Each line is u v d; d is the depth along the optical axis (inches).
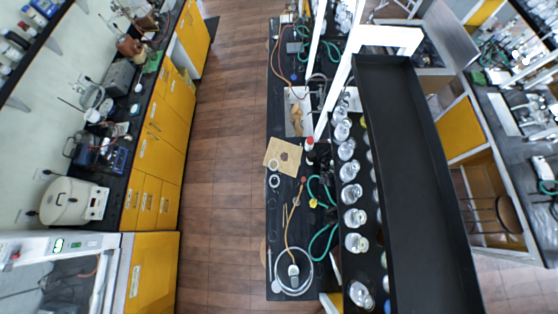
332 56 56.15
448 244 13.90
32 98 34.69
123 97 54.70
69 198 33.63
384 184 16.21
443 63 49.77
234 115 89.28
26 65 30.34
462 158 57.01
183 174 81.10
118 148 44.47
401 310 12.78
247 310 62.57
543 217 35.15
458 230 13.49
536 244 33.90
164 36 63.37
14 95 29.17
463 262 12.84
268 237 40.62
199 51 90.89
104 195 41.70
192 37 82.25
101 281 34.28
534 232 34.41
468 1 85.94
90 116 37.96
